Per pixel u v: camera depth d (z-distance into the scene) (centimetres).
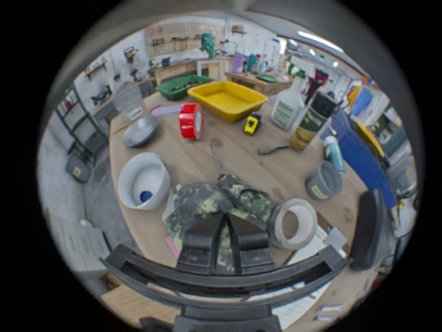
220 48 187.9
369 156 22.4
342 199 22.7
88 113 59.0
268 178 25.9
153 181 22.4
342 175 22.4
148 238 15.3
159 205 19.3
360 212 17.2
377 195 12.6
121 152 26.4
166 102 44.7
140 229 15.9
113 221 66.9
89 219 50.3
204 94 46.6
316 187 20.6
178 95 43.7
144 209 17.4
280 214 16.7
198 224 7.5
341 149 34.4
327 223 18.7
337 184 20.0
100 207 68.8
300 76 21.7
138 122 30.5
